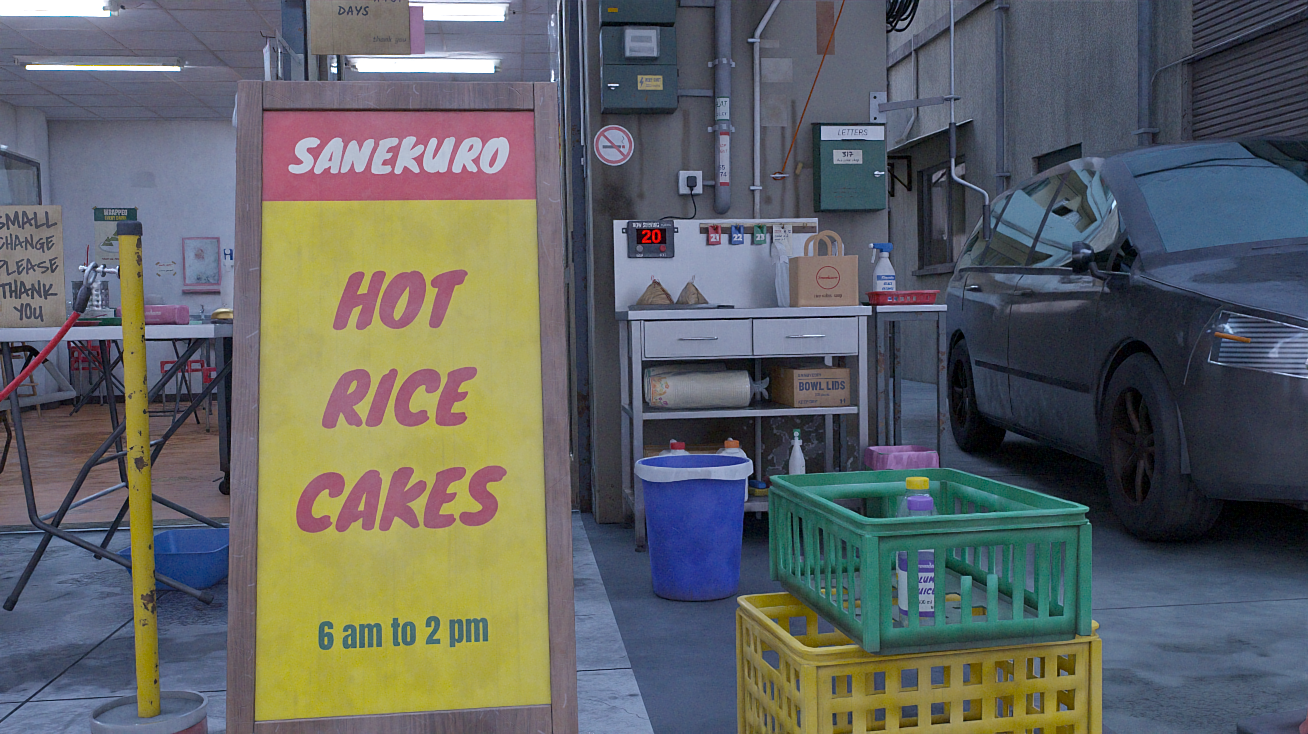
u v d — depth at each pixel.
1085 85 9.136
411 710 1.591
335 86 1.731
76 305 1.771
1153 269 3.953
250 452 1.621
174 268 12.060
